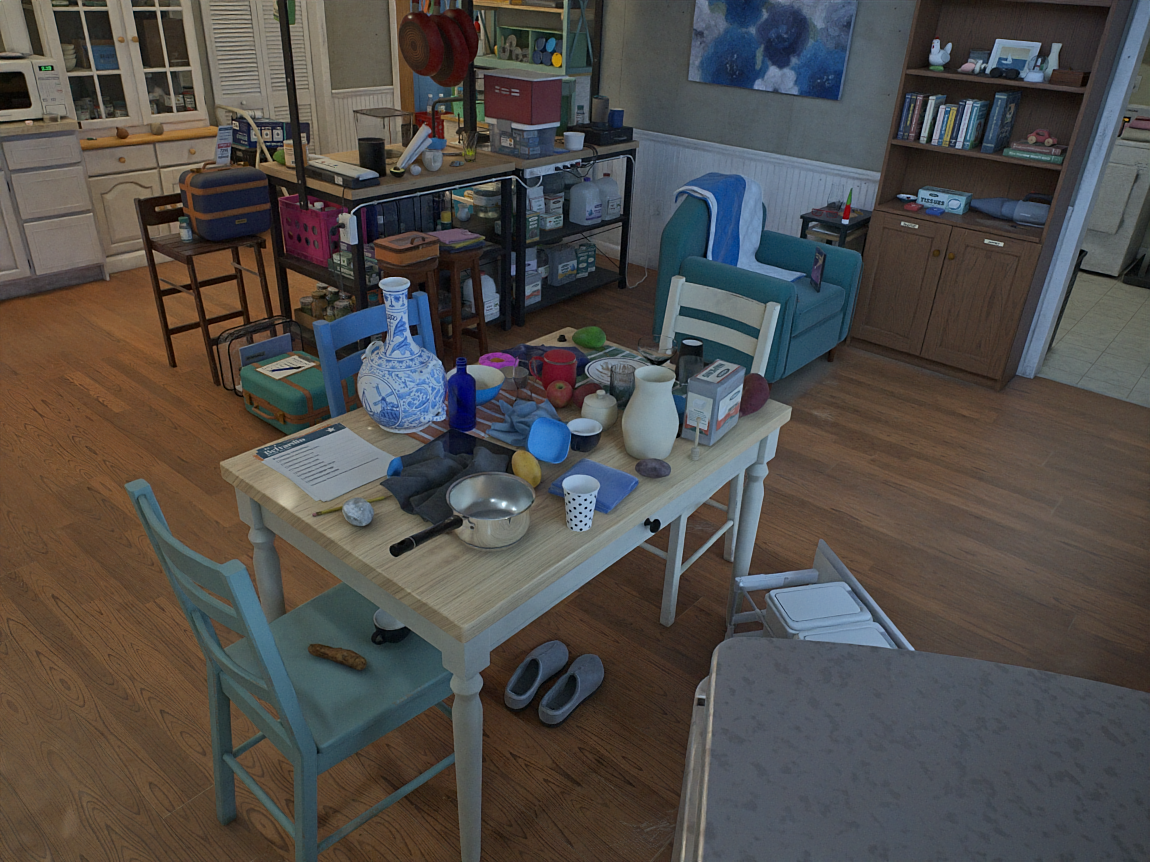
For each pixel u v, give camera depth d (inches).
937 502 131.72
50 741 84.96
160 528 57.00
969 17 159.79
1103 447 150.18
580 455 79.68
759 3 184.66
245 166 152.83
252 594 54.12
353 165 159.17
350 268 155.32
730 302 104.46
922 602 110.23
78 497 122.48
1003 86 160.01
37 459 130.93
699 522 124.00
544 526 69.34
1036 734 41.35
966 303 166.06
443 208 191.56
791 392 164.29
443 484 72.44
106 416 143.80
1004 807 37.58
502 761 85.30
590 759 86.00
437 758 85.26
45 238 187.25
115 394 150.97
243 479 73.53
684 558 116.21
